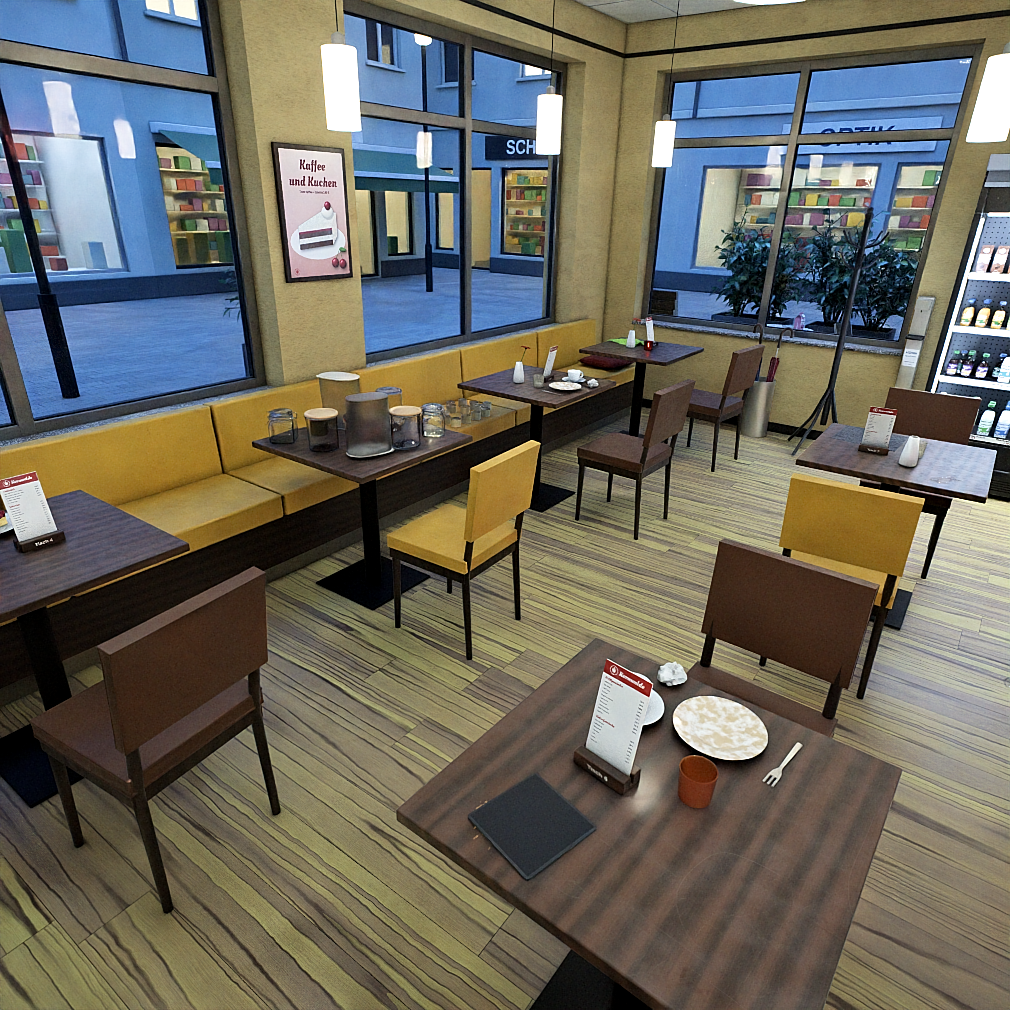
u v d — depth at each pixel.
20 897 1.901
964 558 3.847
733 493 4.634
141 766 1.689
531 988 1.705
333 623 3.121
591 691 1.570
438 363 4.660
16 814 2.148
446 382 4.756
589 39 5.244
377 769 2.334
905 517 2.379
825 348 5.472
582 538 3.963
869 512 2.434
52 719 1.865
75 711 1.894
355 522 3.754
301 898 1.906
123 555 2.107
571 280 5.919
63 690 2.312
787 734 1.459
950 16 4.460
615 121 5.815
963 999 1.715
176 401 3.518
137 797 1.714
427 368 4.582
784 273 8.004
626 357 5.001
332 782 2.279
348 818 2.150
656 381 6.398
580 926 1.065
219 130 3.377
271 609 3.216
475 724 2.542
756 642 2.017
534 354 5.541
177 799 2.206
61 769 1.928
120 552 2.124
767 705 1.976
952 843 2.126
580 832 1.215
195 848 2.045
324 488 3.476
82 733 1.819
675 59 5.463
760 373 5.825
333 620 3.143
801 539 2.614
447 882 1.958
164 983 1.702
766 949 1.041
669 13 5.267
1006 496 4.588
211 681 1.775
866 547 2.495
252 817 2.147
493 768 1.352
